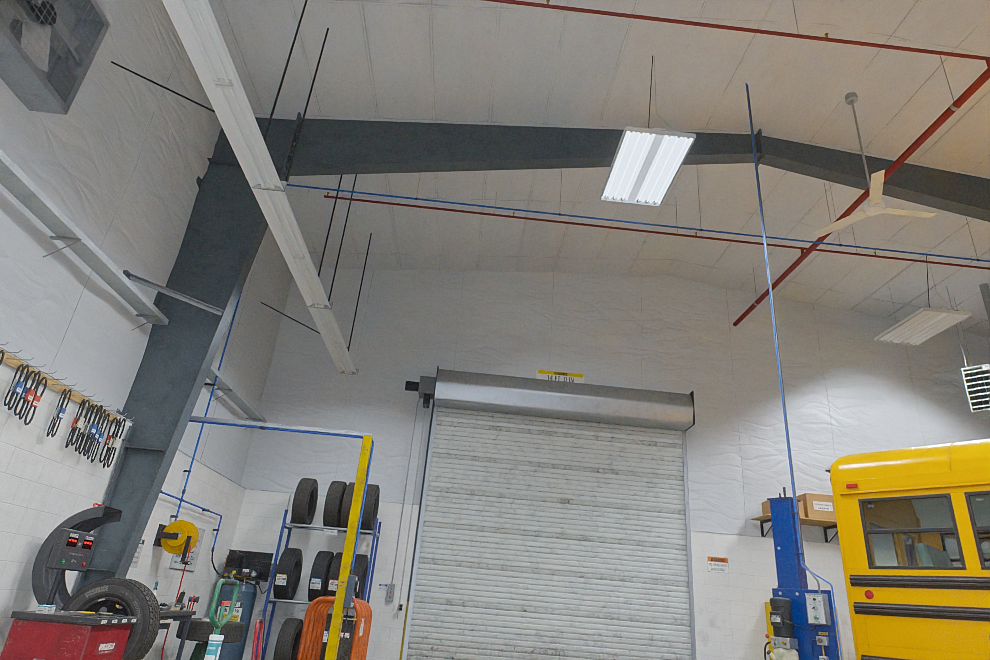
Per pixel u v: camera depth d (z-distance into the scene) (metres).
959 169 8.586
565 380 11.226
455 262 11.728
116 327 6.189
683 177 9.543
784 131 8.526
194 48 4.239
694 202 10.114
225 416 9.198
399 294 11.751
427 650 9.153
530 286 12.023
